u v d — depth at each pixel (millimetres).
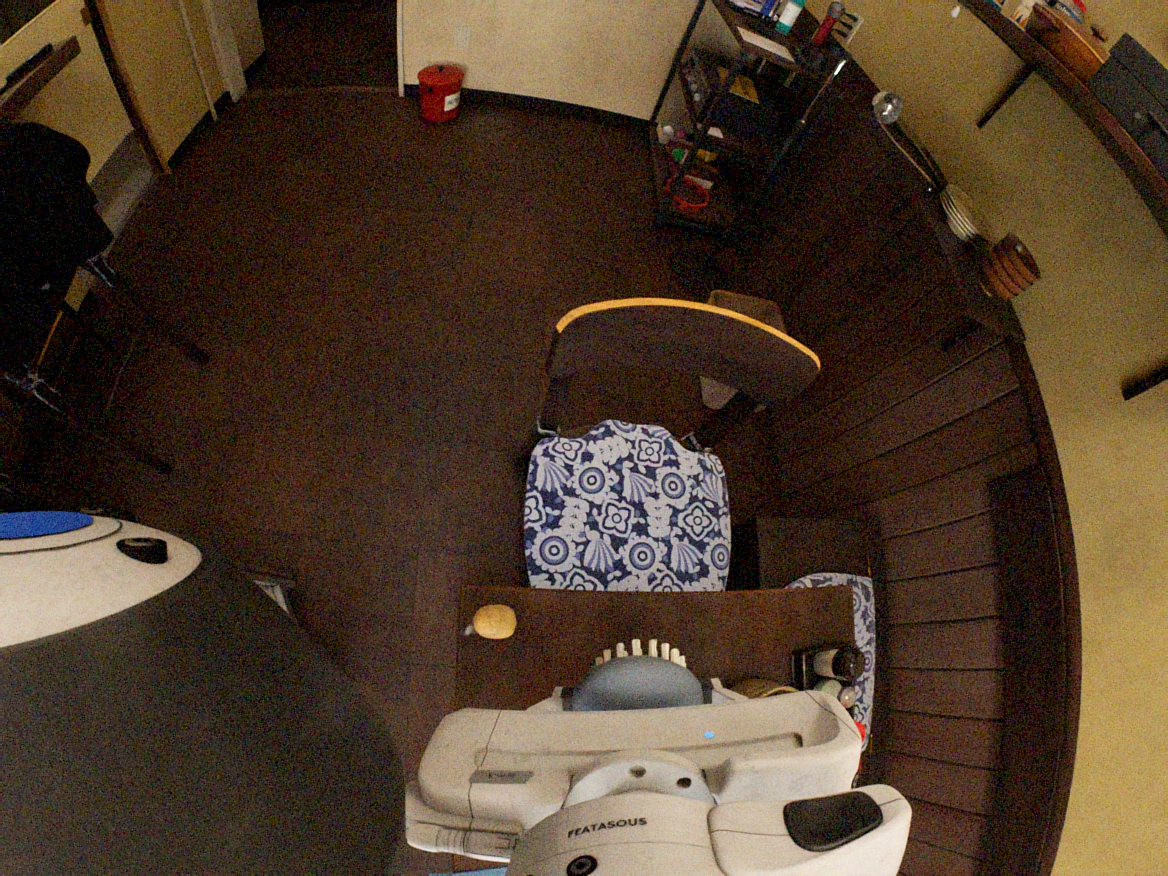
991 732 565
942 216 687
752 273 1756
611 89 1818
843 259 1212
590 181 1807
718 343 685
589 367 710
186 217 1363
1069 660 448
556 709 240
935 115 781
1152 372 356
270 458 1172
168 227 1332
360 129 1683
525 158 1784
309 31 1968
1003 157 616
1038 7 249
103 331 1141
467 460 1299
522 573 1047
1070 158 449
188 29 1064
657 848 88
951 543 793
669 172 1812
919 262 917
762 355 683
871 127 773
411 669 1077
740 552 1028
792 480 1419
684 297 1678
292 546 1110
